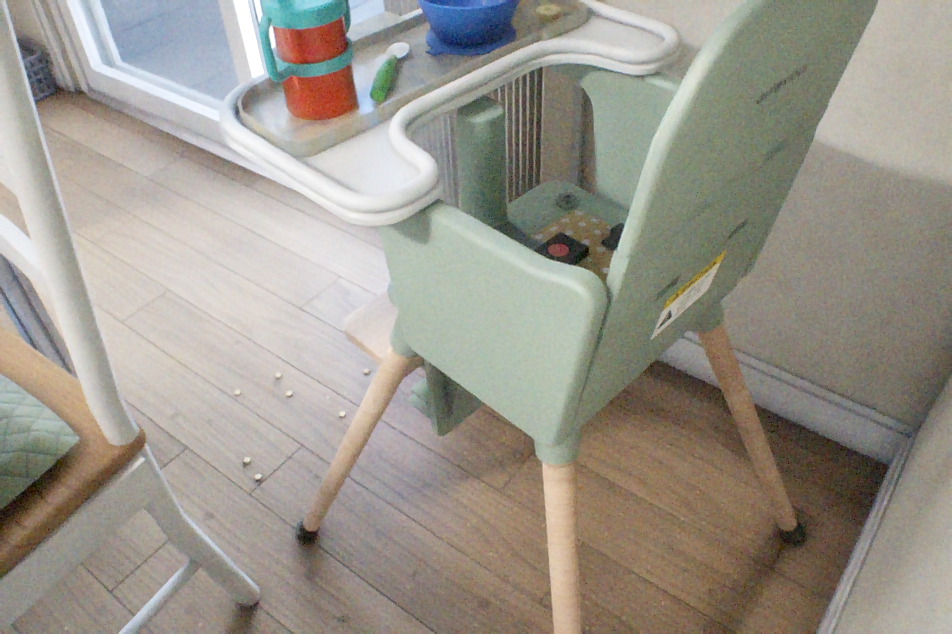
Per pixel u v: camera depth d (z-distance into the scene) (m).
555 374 0.643
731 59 0.456
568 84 1.206
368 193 0.658
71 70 2.412
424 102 0.748
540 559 1.203
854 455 1.320
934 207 1.018
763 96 0.542
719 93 0.476
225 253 1.804
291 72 0.707
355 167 0.689
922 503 0.756
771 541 1.208
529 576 1.182
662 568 1.183
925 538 0.630
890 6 0.912
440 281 0.702
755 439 1.044
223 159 2.113
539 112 1.195
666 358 1.484
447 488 1.306
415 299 0.755
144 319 1.646
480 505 1.279
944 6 0.877
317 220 1.885
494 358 0.703
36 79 2.527
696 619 1.121
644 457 1.336
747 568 1.176
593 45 0.831
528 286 0.606
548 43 0.835
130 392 1.493
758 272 1.255
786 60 0.531
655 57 0.814
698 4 1.059
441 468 1.336
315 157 0.704
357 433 1.024
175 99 2.171
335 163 0.695
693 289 0.735
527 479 1.313
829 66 0.619
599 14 0.911
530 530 1.241
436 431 1.083
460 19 0.809
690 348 1.430
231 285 1.718
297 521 1.269
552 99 1.187
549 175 1.279
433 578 1.186
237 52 1.832
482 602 1.154
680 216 0.569
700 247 0.663
